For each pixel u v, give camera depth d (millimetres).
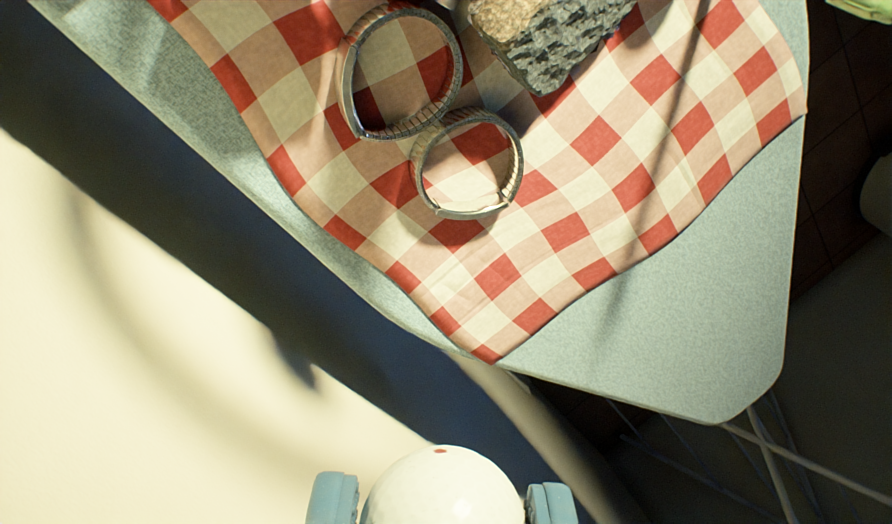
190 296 501
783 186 644
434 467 201
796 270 2175
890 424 1944
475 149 508
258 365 515
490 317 592
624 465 2238
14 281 346
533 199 548
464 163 510
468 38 465
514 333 611
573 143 536
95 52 395
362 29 424
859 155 2022
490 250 557
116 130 610
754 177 625
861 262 2212
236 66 421
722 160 599
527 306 601
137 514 306
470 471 201
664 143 568
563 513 201
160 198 585
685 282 660
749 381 776
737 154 602
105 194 502
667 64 532
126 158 584
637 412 2240
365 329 842
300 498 433
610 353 672
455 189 518
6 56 524
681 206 608
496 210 521
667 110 553
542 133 522
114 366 367
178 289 493
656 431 2244
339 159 473
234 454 405
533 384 1995
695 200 611
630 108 539
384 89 461
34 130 478
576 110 523
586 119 530
